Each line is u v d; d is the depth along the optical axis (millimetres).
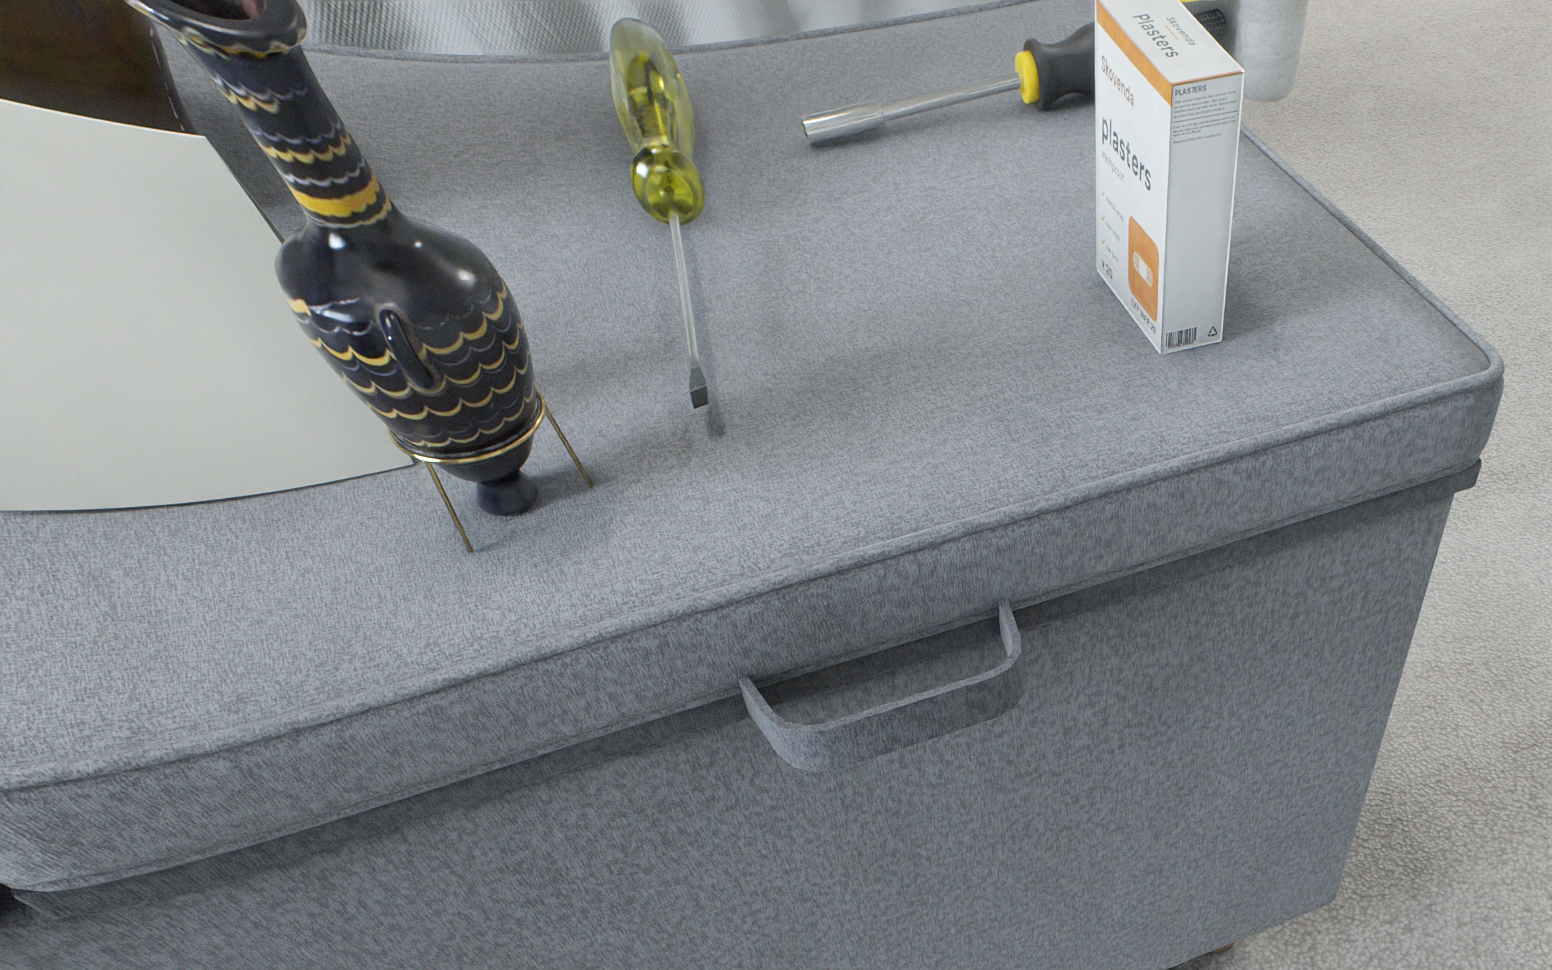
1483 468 1167
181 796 358
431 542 396
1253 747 606
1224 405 445
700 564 393
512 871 454
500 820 432
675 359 456
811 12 694
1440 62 1644
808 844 515
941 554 412
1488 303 1327
